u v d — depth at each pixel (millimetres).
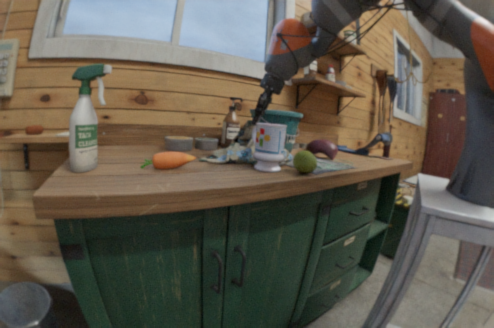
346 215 790
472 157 355
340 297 907
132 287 417
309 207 665
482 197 304
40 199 264
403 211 1460
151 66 881
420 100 2710
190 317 510
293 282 709
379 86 1754
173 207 391
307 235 689
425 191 435
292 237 651
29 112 637
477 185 324
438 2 321
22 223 656
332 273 840
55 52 640
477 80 337
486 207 290
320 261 759
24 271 654
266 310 668
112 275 390
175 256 462
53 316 575
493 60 253
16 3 480
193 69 980
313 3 541
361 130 1776
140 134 888
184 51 924
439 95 2821
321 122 1474
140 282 426
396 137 2266
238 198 460
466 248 1390
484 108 338
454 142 2631
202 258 496
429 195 402
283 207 595
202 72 1004
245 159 689
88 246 359
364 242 954
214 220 491
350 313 992
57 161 734
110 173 447
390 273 697
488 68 277
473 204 319
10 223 620
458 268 1139
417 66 2673
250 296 610
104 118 818
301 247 686
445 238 1691
